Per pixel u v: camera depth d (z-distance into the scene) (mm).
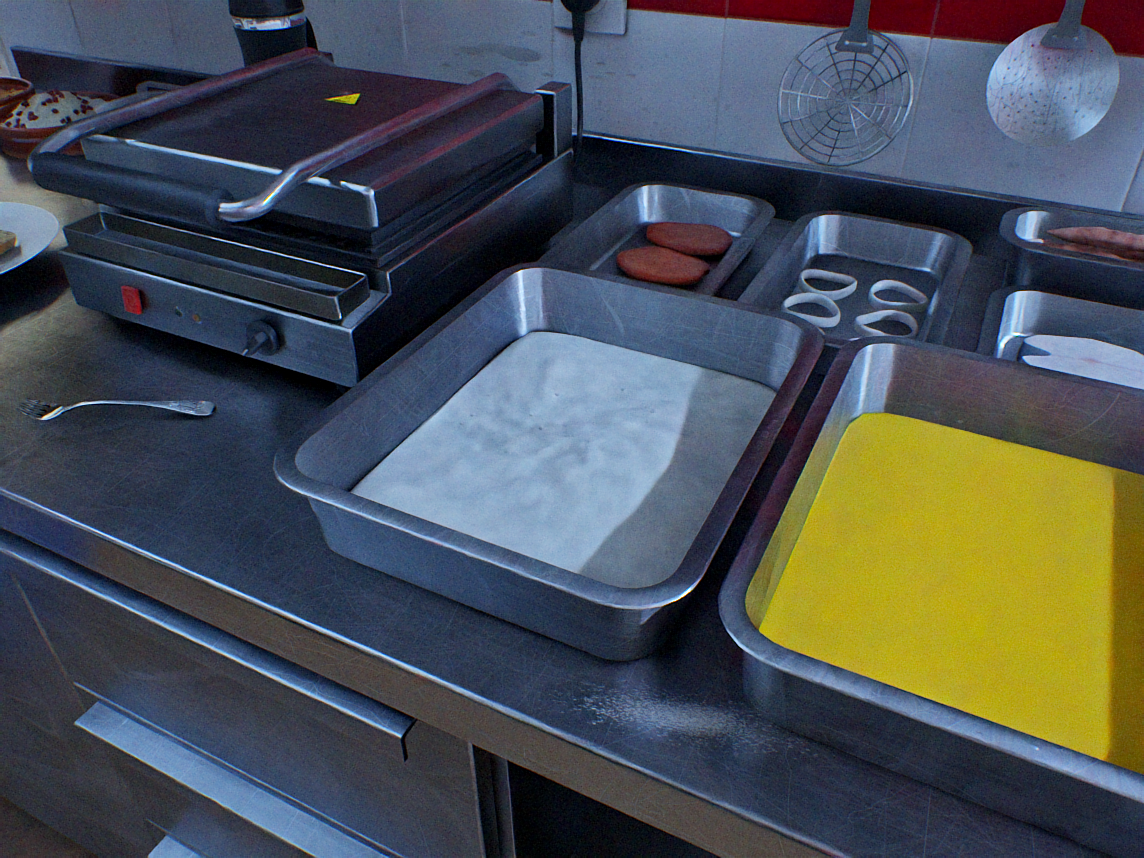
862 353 619
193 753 760
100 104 1181
